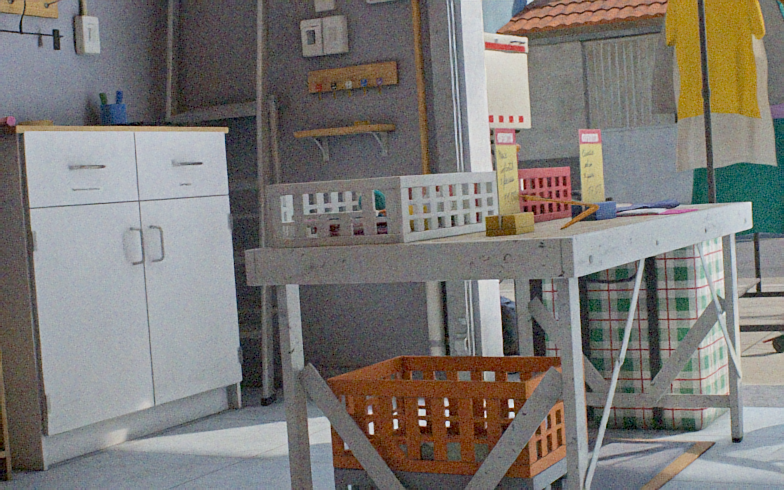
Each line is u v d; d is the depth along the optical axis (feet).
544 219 8.646
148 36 13.883
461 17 12.644
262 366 14.090
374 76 13.101
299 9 13.515
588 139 8.355
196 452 10.728
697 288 10.179
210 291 12.332
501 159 7.098
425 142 12.738
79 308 10.699
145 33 13.839
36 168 10.303
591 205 7.151
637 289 7.432
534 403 6.712
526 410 6.737
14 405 10.431
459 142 12.525
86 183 10.827
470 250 6.571
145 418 11.663
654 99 15.755
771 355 13.870
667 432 10.282
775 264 25.736
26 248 10.246
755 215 16.675
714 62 14.792
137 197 11.415
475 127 12.841
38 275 10.284
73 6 12.838
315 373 7.374
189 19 14.197
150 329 11.514
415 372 13.164
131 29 13.633
